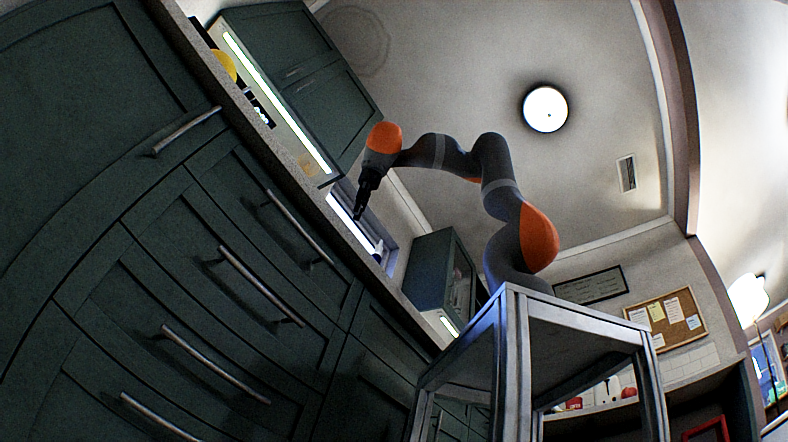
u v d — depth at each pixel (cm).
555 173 202.8
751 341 205.5
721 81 107.4
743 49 79.8
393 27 166.8
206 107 50.0
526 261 78.5
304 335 56.2
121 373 26.3
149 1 38.3
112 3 31.9
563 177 202.8
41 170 22.5
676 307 142.4
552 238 76.5
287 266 57.3
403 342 83.2
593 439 113.5
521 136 193.1
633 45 127.6
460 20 154.8
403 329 83.8
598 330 42.7
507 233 83.1
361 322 70.1
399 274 205.4
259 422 41.2
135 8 36.5
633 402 99.9
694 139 123.4
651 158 169.1
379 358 71.5
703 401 87.3
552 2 130.9
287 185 61.9
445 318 174.6
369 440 59.4
